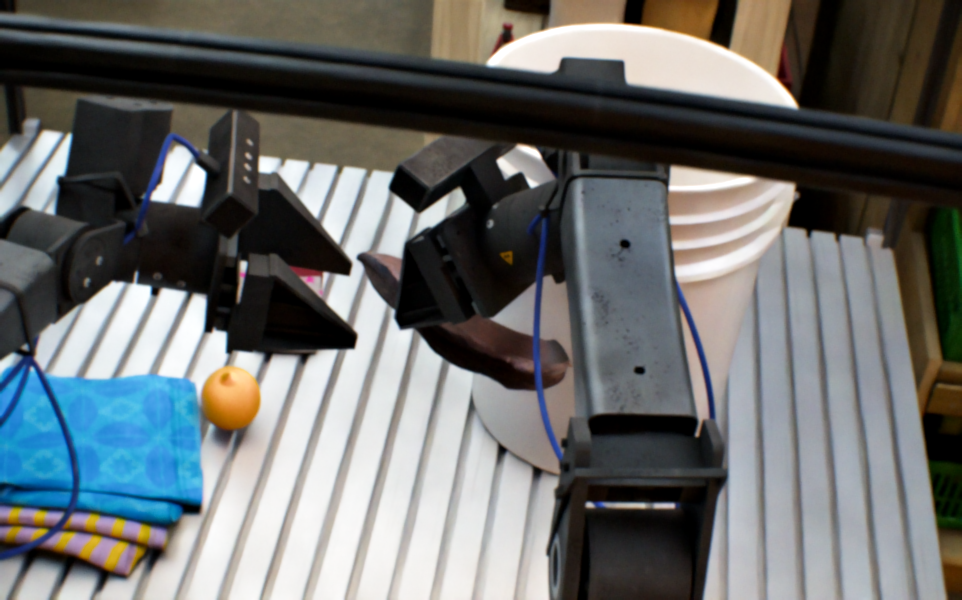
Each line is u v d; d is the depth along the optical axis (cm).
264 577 130.3
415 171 96.1
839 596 135.3
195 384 147.5
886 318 169.2
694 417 74.9
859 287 173.8
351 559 133.0
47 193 175.8
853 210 284.6
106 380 146.4
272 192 105.1
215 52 48.3
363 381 153.0
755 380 160.1
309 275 166.0
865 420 154.3
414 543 135.3
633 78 145.7
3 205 173.1
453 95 47.7
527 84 48.6
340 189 181.3
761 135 47.2
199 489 137.4
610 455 74.6
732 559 136.7
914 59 246.0
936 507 247.0
